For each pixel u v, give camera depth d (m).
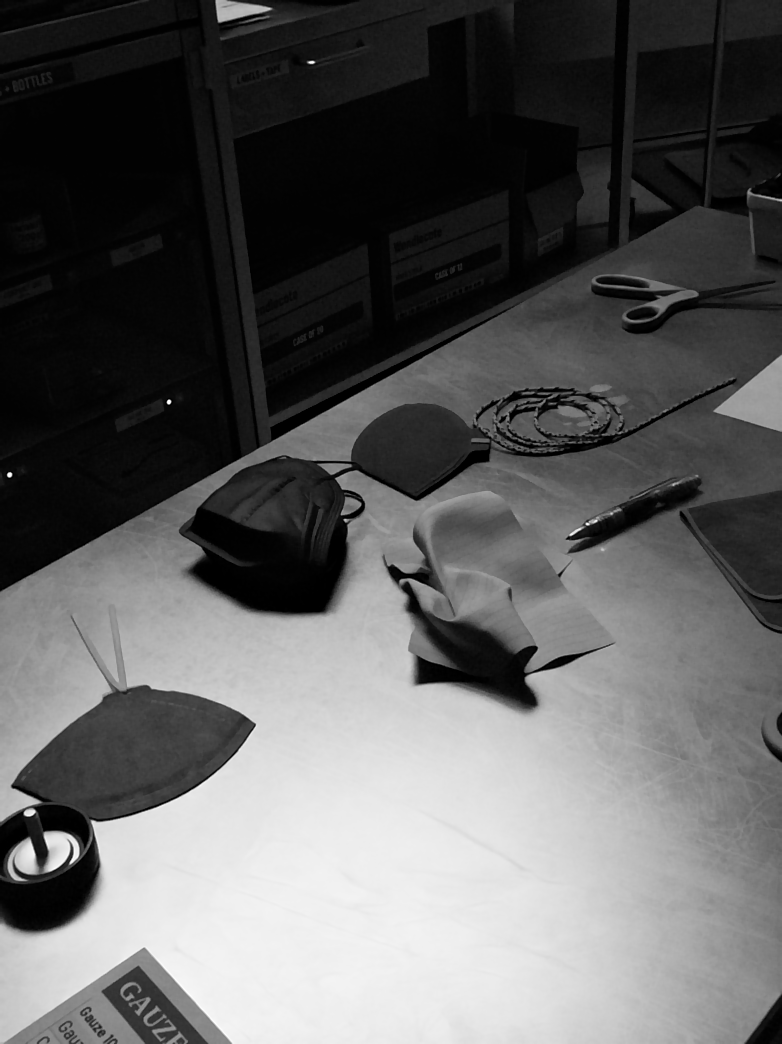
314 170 3.069
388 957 0.650
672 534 0.953
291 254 2.606
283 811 0.739
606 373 1.177
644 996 0.623
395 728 0.793
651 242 1.439
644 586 0.901
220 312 2.061
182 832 0.730
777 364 1.171
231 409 2.161
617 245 3.114
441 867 0.698
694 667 0.825
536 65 4.273
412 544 0.942
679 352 1.204
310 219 2.836
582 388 1.155
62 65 1.709
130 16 1.755
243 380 2.148
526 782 0.748
